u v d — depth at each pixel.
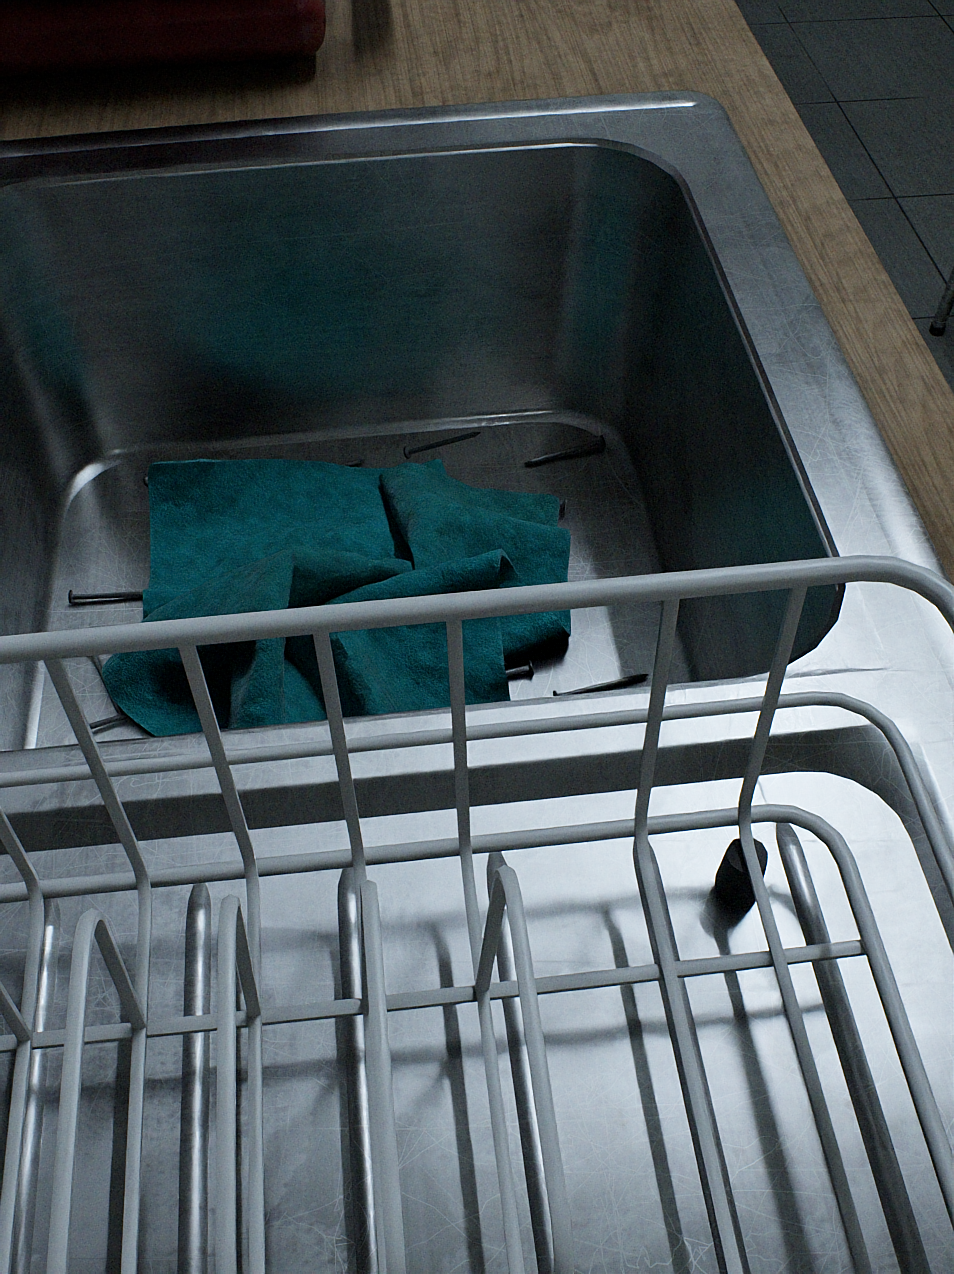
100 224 0.620
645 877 0.340
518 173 0.626
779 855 0.371
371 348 0.695
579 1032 0.338
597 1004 0.343
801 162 0.605
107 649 0.266
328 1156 0.318
